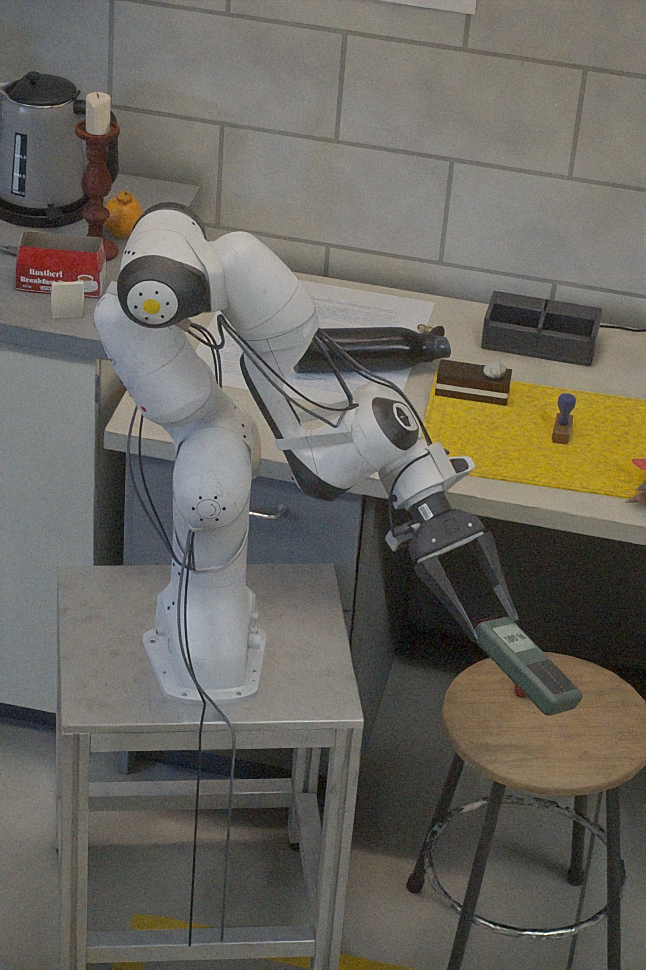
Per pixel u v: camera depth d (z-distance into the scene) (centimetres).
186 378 323.2
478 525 336.6
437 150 399.4
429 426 376.3
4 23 404.3
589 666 370.1
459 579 445.0
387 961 383.2
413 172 402.7
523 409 382.4
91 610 358.6
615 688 365.7
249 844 404.0
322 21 390.9
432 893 396.9
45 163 389.6
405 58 391.3
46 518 391.0
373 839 407.0
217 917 389.0
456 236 407.7
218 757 416.1
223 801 394.9
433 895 396.6
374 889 396.9
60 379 374.7
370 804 414.4
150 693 343.1
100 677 345.4
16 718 427.1
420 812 413.5
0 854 398.1
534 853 406.7
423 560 331.4
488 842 358.4
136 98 406.6
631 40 380.8
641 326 409.4
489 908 394.8
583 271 406.0
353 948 385.2
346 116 399.6
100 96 373.4
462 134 396.7
